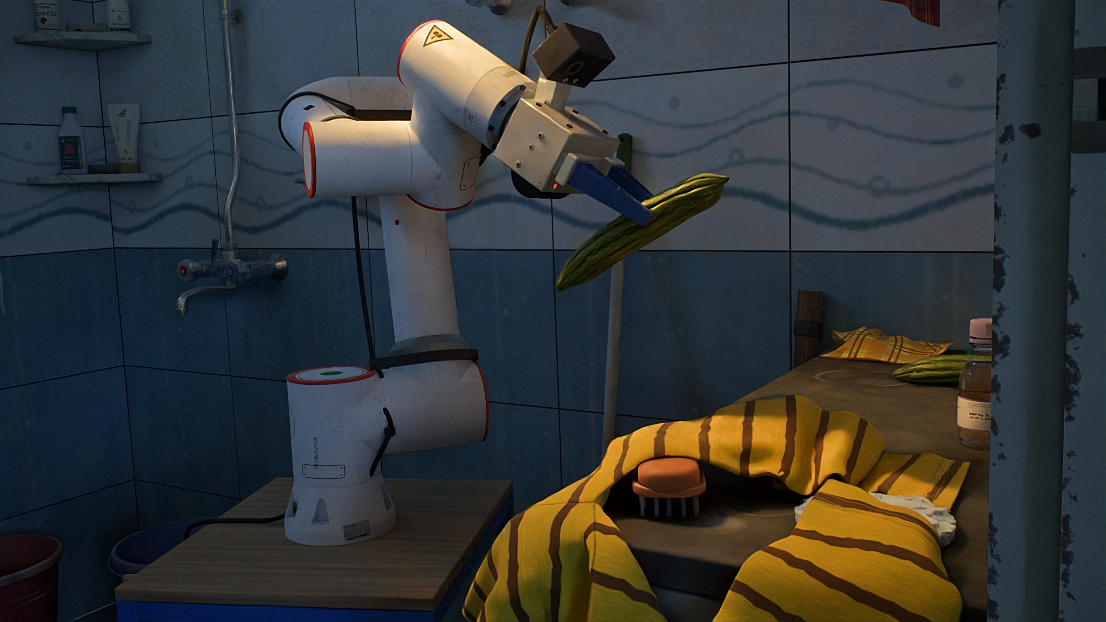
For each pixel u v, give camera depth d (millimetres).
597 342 1838
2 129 2278
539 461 1937
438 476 2072
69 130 2338
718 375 1722
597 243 932
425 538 1313
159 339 2481
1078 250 438
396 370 1368
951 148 1485
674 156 1715
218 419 2404
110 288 2525
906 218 1530
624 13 1730
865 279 1574
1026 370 466
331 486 1306
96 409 2503
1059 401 460
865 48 1531
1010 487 476
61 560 2436
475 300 1969
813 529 707
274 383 2290
